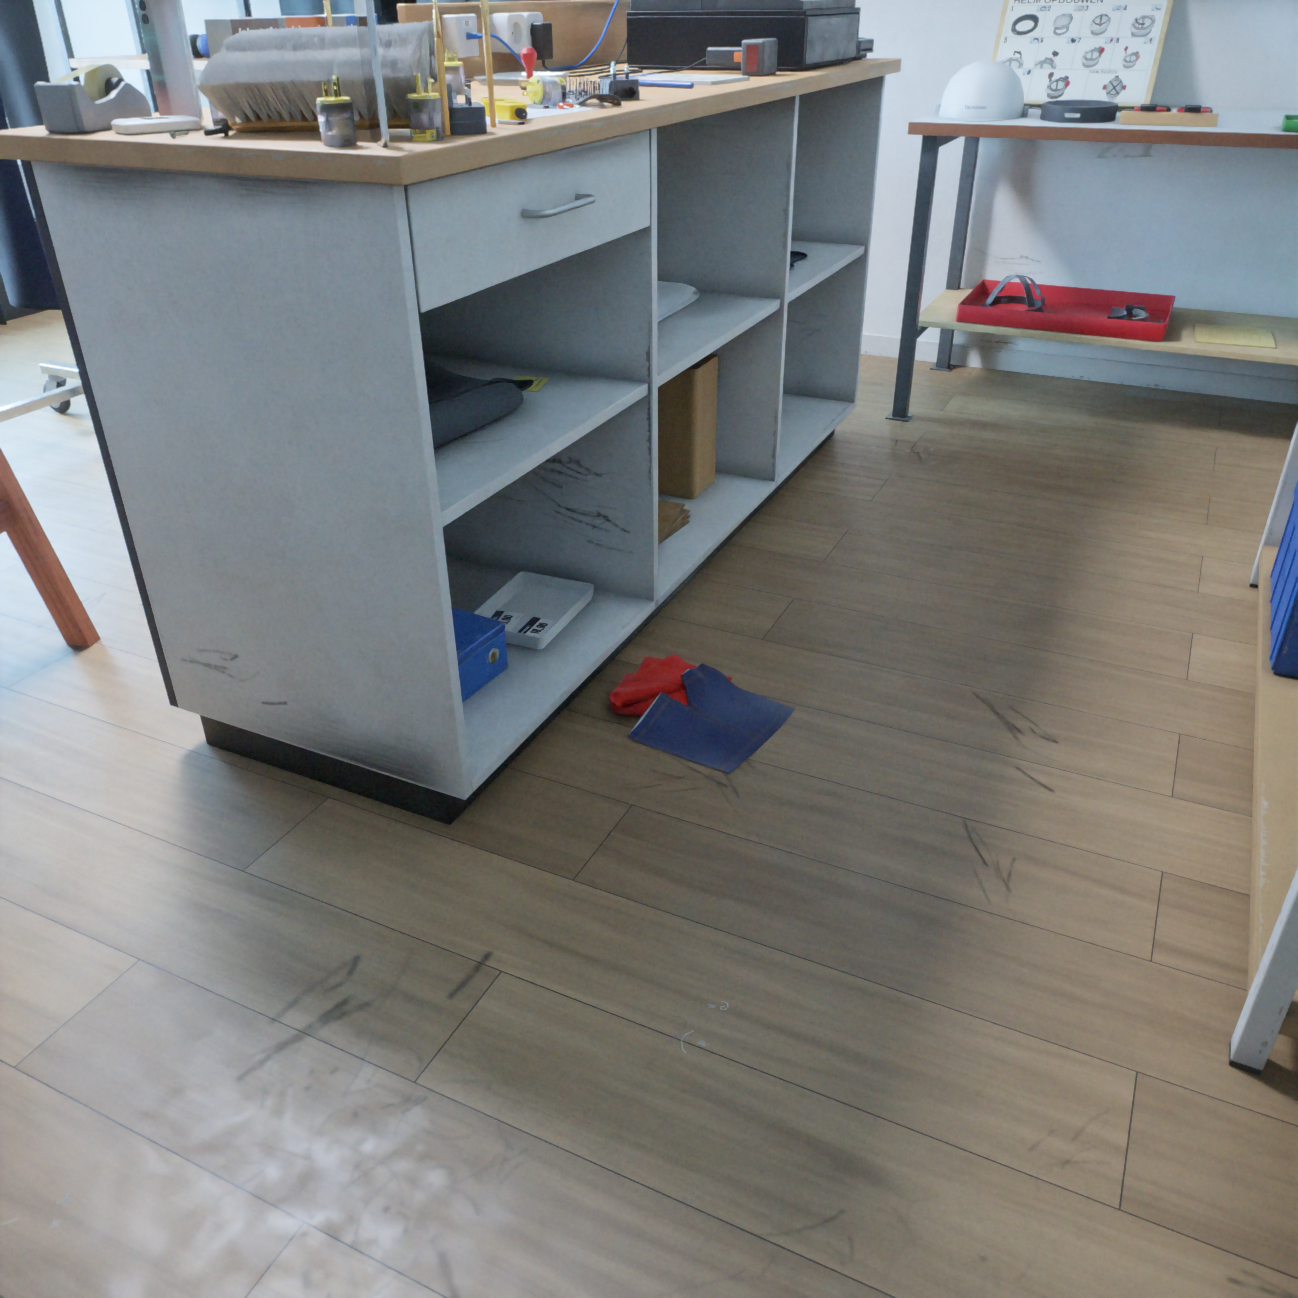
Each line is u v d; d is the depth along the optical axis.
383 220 1.212
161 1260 1.112
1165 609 2.253
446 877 1.592
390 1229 1.138
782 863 1.609
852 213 2.860
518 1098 1.271
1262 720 1.733
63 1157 1.213
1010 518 2.649
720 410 2.580
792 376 3.140
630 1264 1.103
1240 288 3.279
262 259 1.313
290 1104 1.268
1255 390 3.376
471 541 2.231
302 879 1.591
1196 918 1.504
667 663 2.037
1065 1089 1.273
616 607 2.077
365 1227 1.140
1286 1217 1.138
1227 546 2.503
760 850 1.634
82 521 2.697
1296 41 2.958
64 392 3.102
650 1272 1.096
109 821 1.709
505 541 2.191
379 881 1.586
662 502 2.453
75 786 1.786
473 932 1.497
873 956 1.452
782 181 2.275
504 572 2.209
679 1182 1.179
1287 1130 1.224
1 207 2.650
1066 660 2.086
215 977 1.434
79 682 2.059
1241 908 1.520
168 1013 1.384
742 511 2.455
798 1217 1.144
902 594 2.322
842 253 2.799
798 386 3.146
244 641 1.671
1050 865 1.599
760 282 2.395
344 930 1.503
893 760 1.821
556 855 1.630
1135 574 2.389
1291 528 2.008
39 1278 1.098
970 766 1.805
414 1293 1.081
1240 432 3.142
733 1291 1.079
